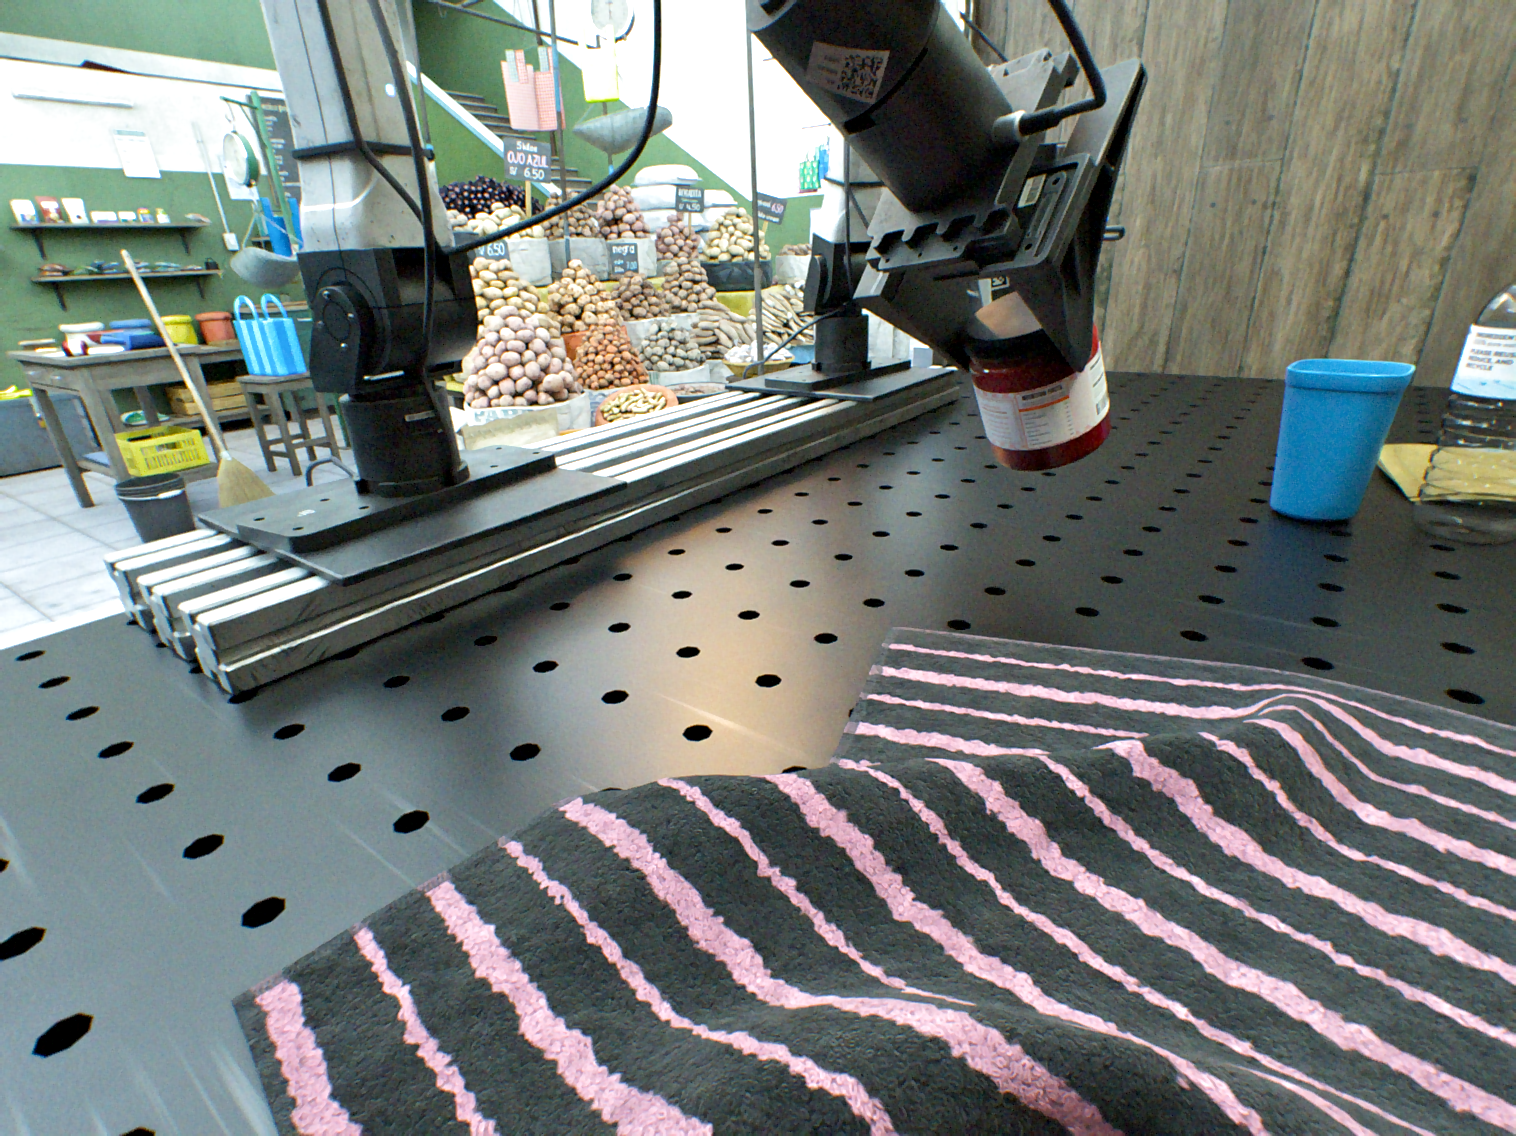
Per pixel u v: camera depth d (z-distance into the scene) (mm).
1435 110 827
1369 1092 170
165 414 5783
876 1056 159
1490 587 411
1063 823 243
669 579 472
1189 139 965
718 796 241
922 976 203
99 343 3879
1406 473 574
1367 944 207
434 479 470
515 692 356
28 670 399
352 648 405
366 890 247
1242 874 230
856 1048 162
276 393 4265
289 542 408
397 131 398
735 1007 197
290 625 376
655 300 4955
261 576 417
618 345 4136
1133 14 956
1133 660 349
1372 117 859
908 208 342
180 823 281
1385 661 347
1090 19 984
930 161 310
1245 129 929
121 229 5358
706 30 11259
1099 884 229
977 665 352
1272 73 897
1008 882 230
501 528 443
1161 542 492
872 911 220
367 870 255
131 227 5333
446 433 468
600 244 5234
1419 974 198
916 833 234
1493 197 824
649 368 4480
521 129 4526
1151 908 221
